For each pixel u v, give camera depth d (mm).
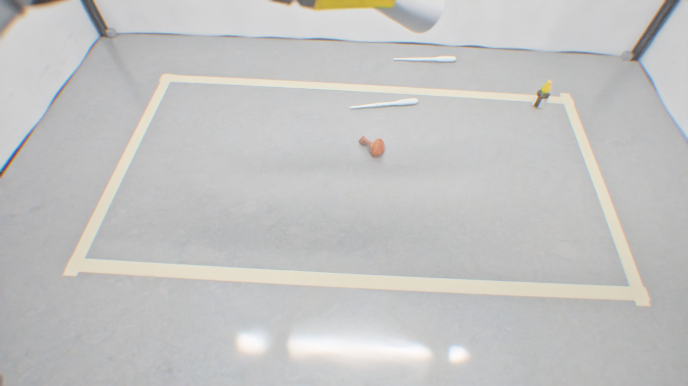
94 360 561
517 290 635
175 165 775
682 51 860
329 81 930
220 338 584
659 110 893
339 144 814
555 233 698
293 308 613
